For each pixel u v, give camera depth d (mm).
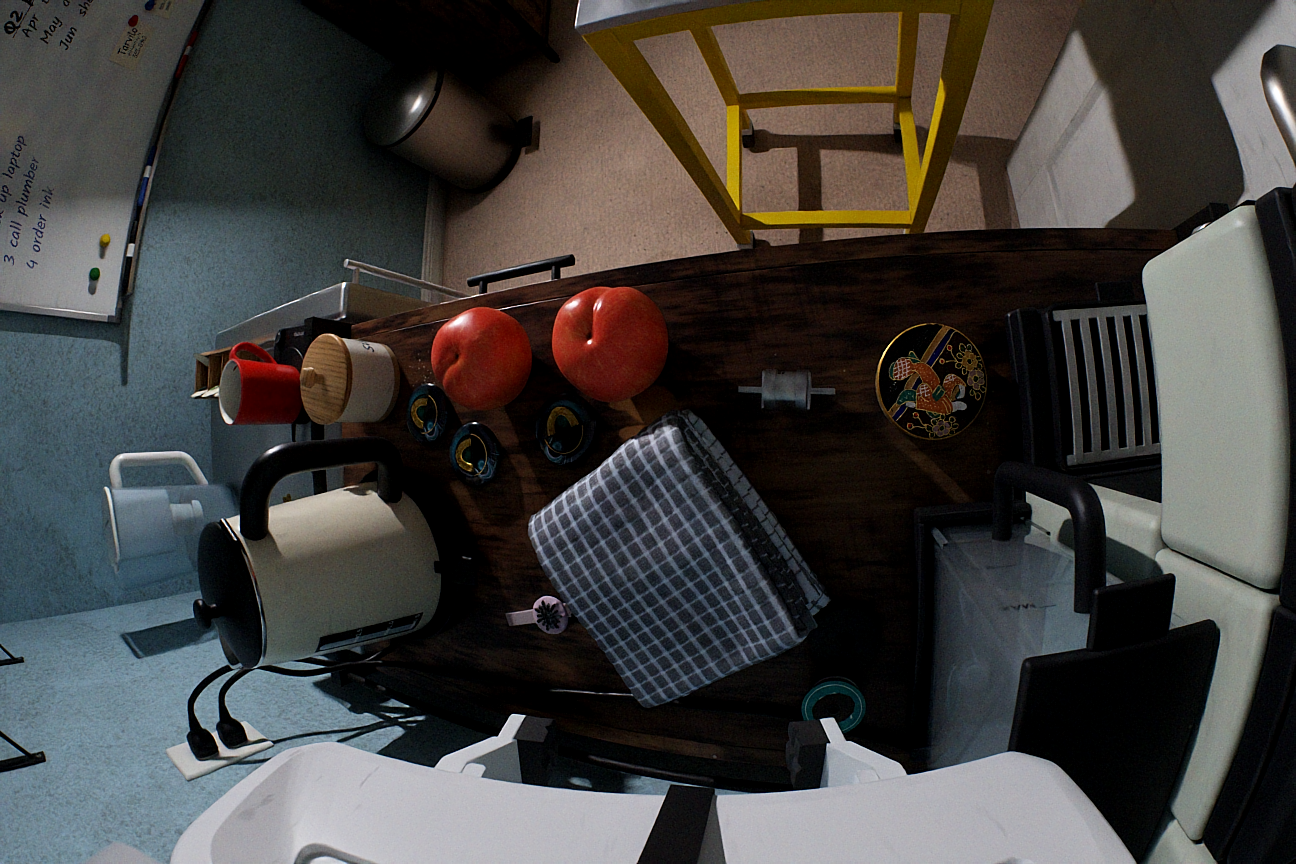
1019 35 954
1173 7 251
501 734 134
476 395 388
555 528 355
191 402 827
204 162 809
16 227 400
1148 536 131
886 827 79
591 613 345
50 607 456
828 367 356
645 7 417
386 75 1172
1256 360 70
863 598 341
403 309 687
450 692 480
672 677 328
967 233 319
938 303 327
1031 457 269
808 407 341
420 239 1523
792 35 1198
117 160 593
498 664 456
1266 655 56
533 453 443
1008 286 308
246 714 416
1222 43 201
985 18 339
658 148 1337
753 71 1240
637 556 332
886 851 71
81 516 560
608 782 395
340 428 579
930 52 1058
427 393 478
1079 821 60
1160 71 331
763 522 343
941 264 326
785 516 365
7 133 326
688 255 1299
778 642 290
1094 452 244
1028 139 816
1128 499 163
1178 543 110
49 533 486
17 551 411
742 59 1251
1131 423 233
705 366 389
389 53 1278
